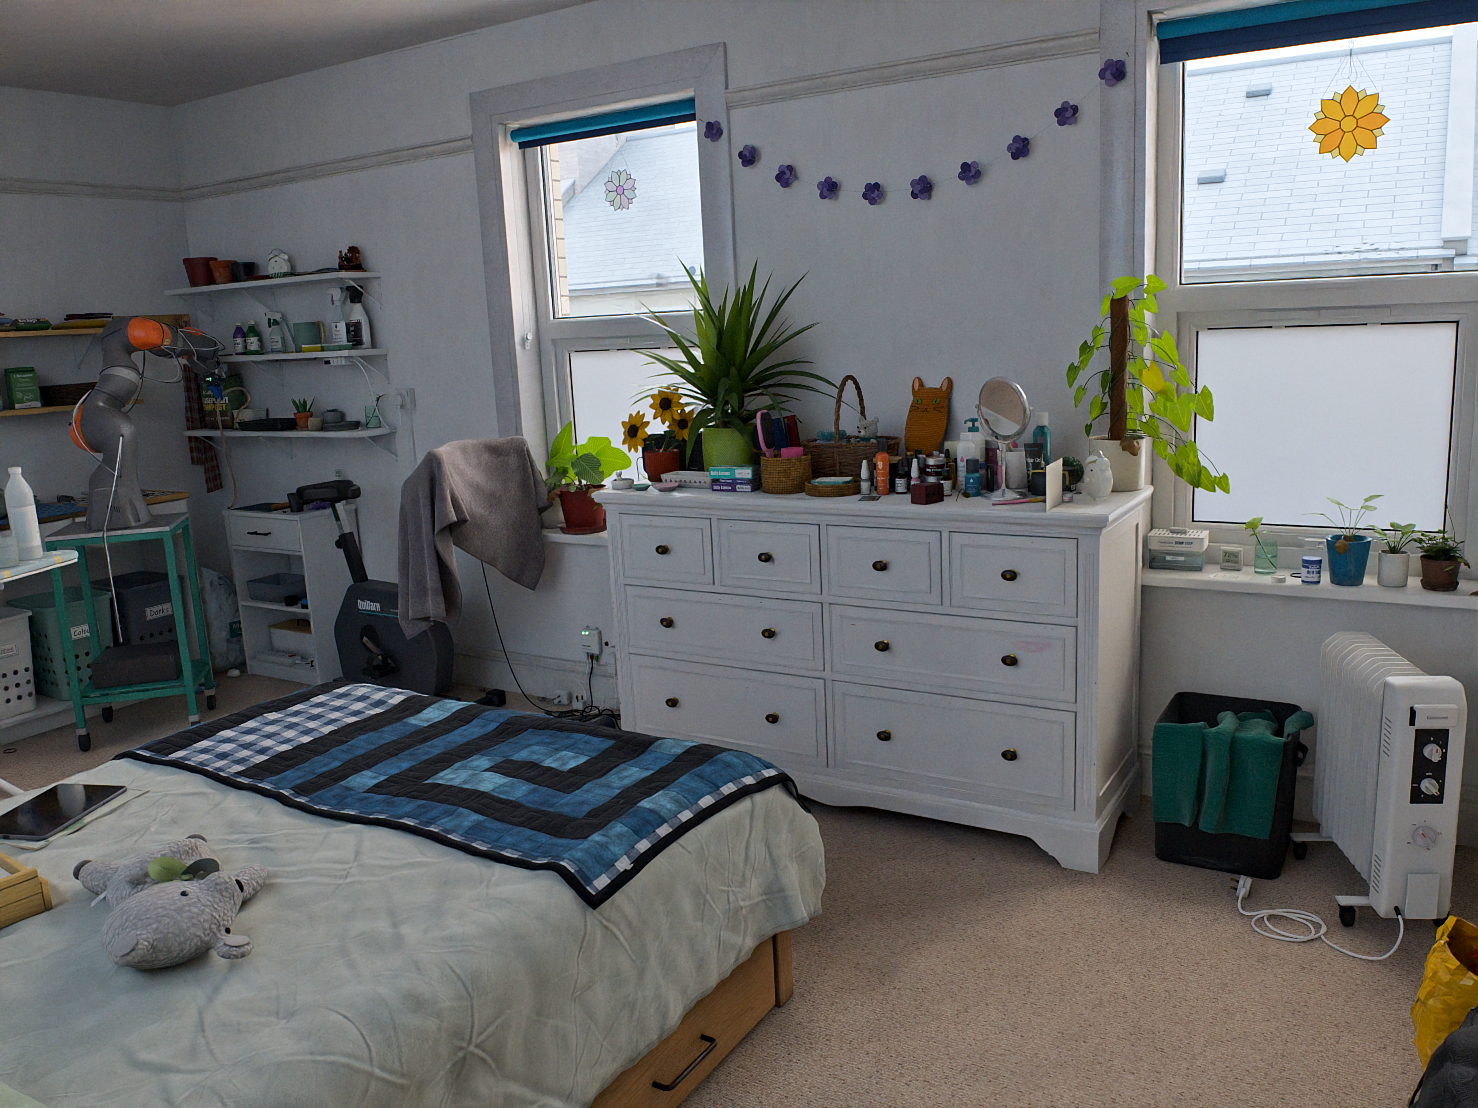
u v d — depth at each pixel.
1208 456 3.365
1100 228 3.215
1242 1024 2.340
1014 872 3.039
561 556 4.523
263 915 1.848
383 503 5.001
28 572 3.316
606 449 4.340
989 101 3.325
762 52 3.665
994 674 3.060
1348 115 2.980
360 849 2.078
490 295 4.428
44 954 1.757
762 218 3.781
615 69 3.939
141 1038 1.520
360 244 4.770
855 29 3.491
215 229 5.242
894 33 3.431
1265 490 3.301
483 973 1.683
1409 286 2.975
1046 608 2.950
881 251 3.589
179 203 5.314
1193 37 3.074
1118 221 3.187
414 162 4.527
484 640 4.838
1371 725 2.608
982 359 3.488
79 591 4.894
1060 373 3.373
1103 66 3.127
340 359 4.674
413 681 4.488
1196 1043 2.289
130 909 1.681
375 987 1.605
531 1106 1.716
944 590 3.090
